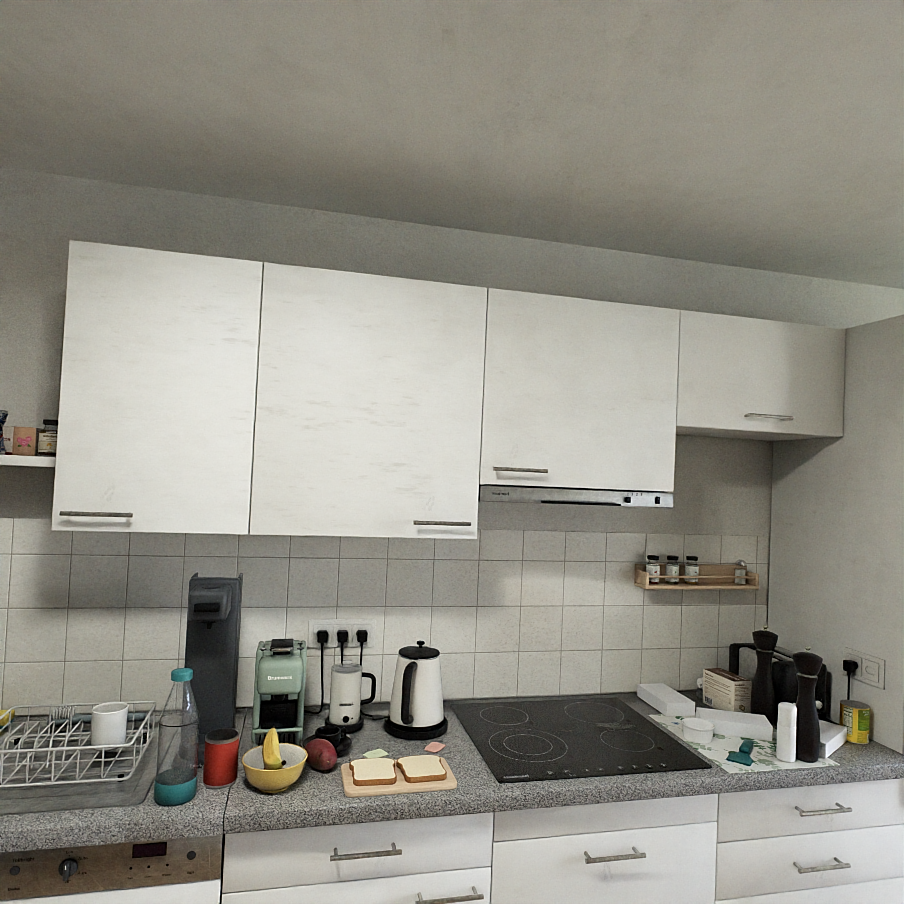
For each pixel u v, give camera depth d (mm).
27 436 1718
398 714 1792
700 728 1892
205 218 1947
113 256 1583
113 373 1578
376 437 1725
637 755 1721
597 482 1872
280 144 1622
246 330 1652
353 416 1712
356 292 1720
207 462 1625
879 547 1928
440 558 2090
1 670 1794
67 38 1246
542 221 2037
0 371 1812
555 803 1518
